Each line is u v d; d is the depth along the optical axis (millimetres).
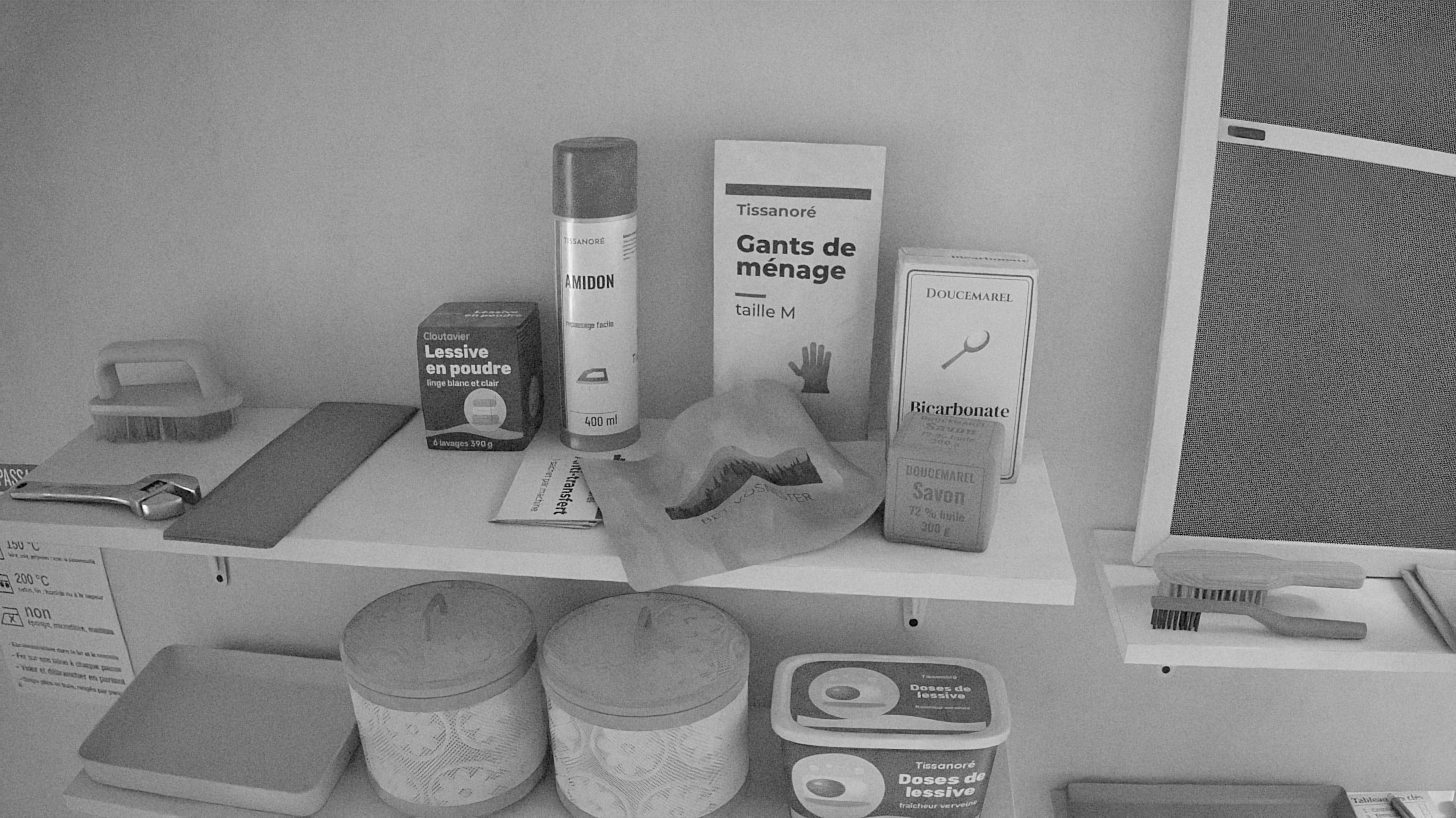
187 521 740
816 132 860
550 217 885
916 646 1070
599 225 816
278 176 856
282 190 862
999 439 786
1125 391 959
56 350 915
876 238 870
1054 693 1096
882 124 858
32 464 967
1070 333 936
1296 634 869
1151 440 916
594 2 807
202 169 848
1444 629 877
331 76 820
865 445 938
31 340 909
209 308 906
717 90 843
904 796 926
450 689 850
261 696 1027
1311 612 909
